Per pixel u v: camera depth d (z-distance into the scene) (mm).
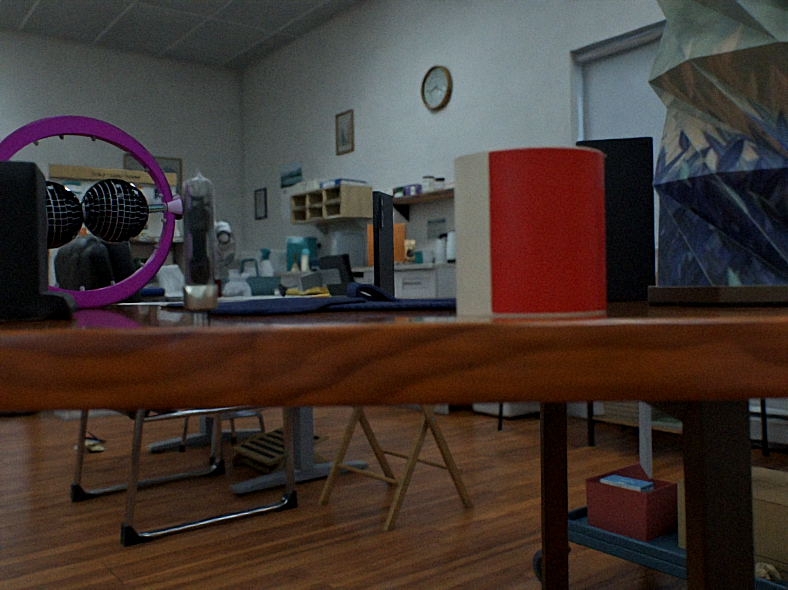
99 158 6682
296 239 6129
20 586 1927
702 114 568
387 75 5552
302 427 2866
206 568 2025
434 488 2771
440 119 5077
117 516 2506
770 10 527
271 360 389
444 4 5019
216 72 7380
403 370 388
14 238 524
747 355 384
